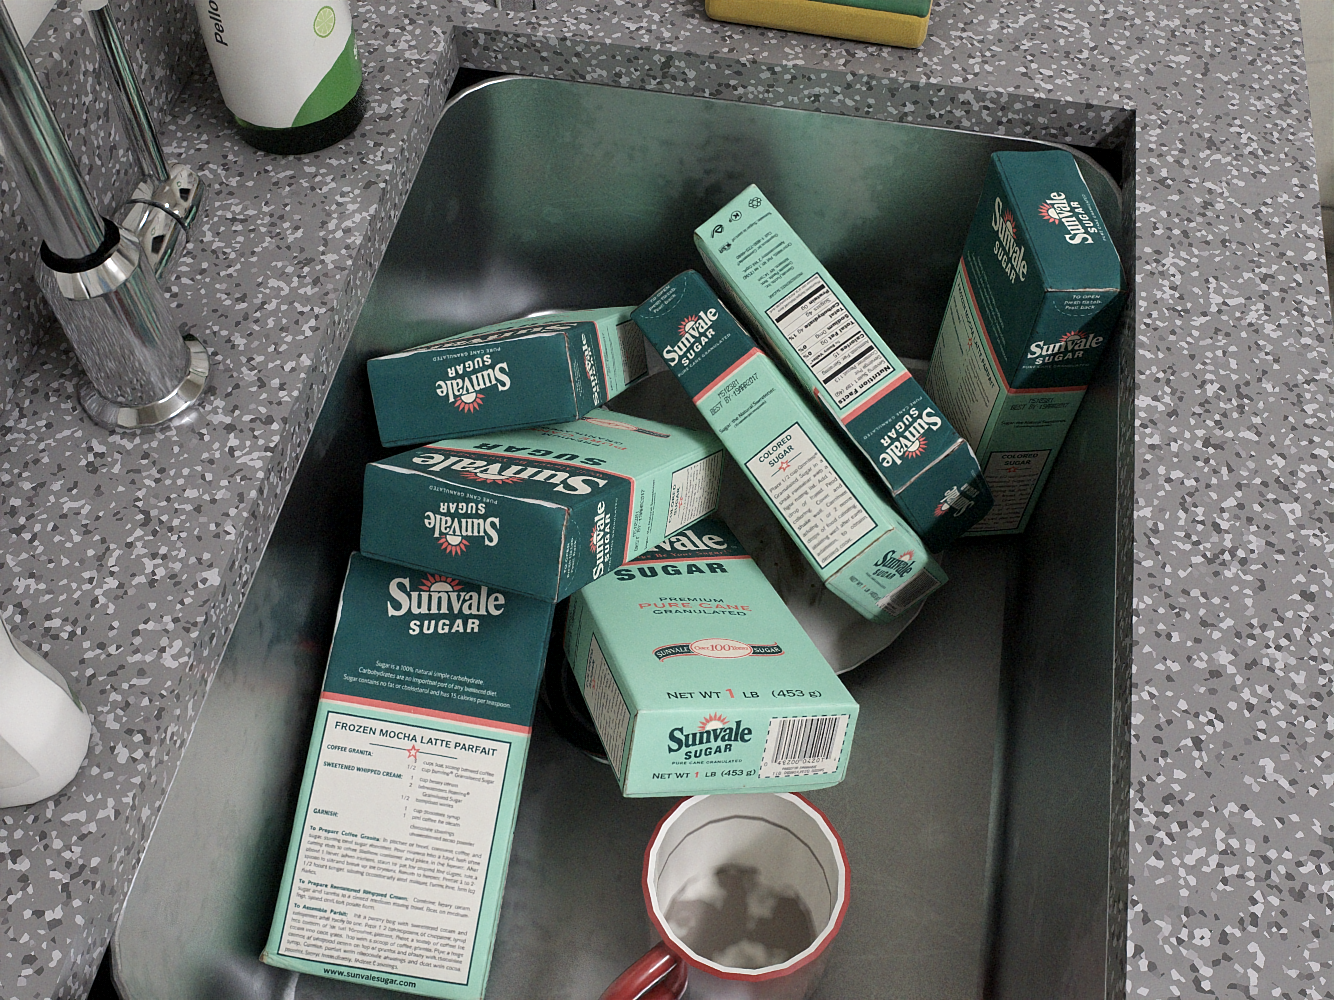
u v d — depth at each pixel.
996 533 0.724
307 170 0.620
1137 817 0.457
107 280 0.487
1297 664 0.487
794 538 0.615
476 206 0.734
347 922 0.569
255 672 0.548
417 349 0.644
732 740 0.534
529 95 0.700
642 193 0.738
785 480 0.624
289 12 0.566
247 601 0.534
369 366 0.613
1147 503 0.524
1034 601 0.672
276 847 0.588
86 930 0.443
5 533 0.517
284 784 0.588
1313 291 0.581
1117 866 0.463
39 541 0.515
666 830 0.552
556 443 0.620
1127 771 0.470
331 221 0.603
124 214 0.526
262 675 0.555
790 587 0.711
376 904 0.572
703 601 0.602
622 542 0.590
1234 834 0.454
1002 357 0.640
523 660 0.606
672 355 0.669
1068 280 0.591
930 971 0.612
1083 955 0.483
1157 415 0.546
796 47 0.664
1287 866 0.448
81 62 0.561
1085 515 0.603
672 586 0.612
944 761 0.666
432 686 0.598
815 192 0.717
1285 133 0.633
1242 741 0.472
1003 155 0.638
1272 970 0.430
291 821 0.600
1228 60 0.660
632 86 0.685
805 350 0.642
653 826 0.649
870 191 0.710
